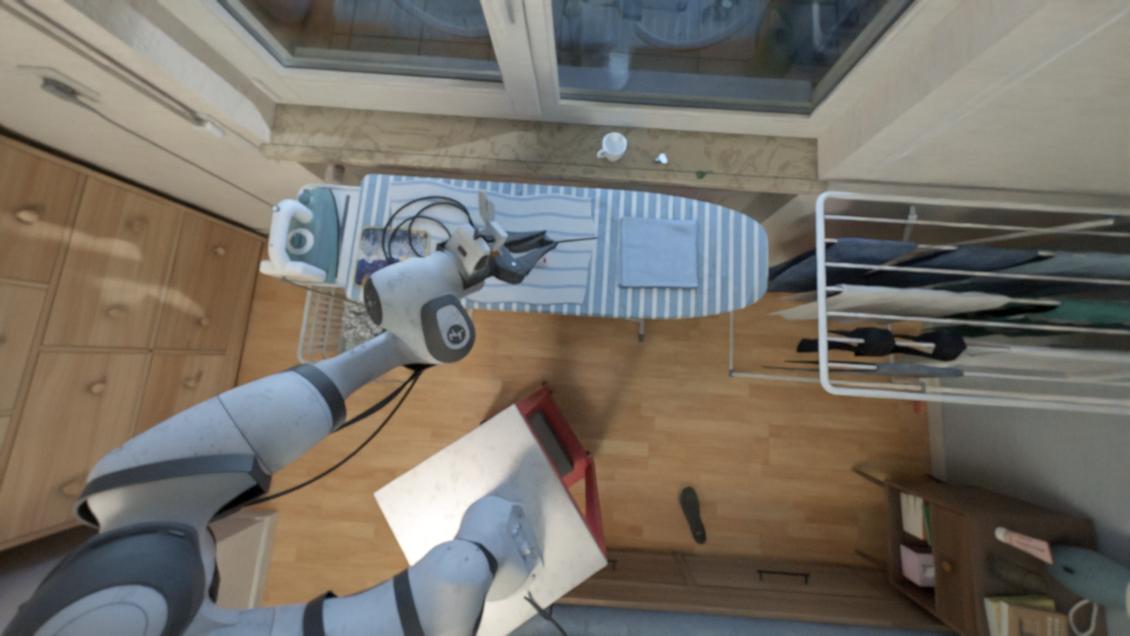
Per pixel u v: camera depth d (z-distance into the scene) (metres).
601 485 1.714
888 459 1.740
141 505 0.331
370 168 1.163
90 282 1.218
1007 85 0.672
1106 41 0.579
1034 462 1.362
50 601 0.268
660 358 1.798
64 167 1.144
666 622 1.241
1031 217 1.174
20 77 0.831
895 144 0.855
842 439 1.751
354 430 1.741
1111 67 0.624
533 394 1.186
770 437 1.750
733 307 0.944
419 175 1.185
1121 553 1.140
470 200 0.978
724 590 1.404
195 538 0.334
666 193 1.196
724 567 1.567
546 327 1.815
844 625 1.290
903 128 0.800
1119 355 0.911
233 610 0.391
